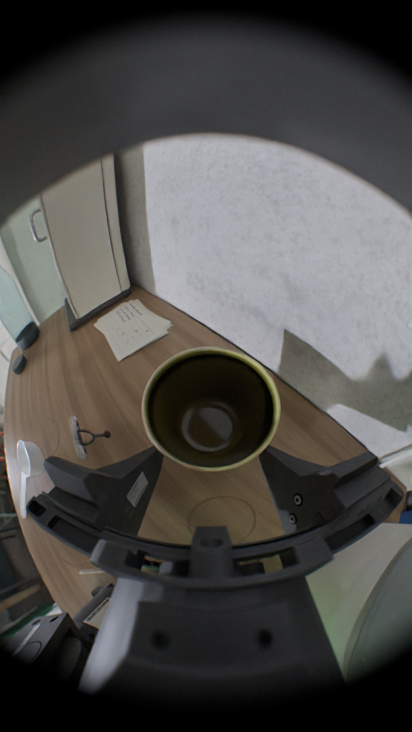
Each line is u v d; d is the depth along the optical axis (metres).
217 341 0.227
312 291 0.110
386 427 0.091
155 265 0.250
